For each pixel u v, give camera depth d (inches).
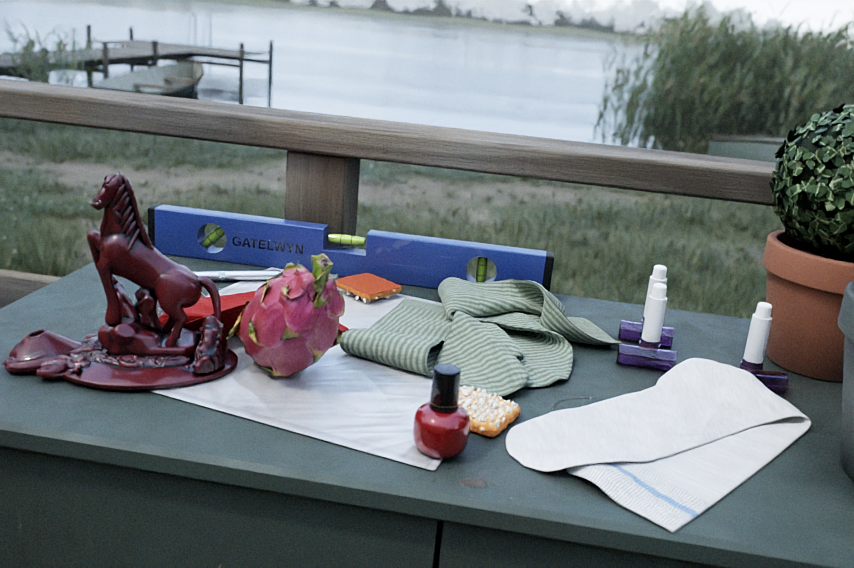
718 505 21.68
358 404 25.22
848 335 22.52
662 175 34.61
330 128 36.25
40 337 25.63
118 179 24.52
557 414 25.51
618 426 25.13
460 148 35.61
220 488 22.38
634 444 23.99
